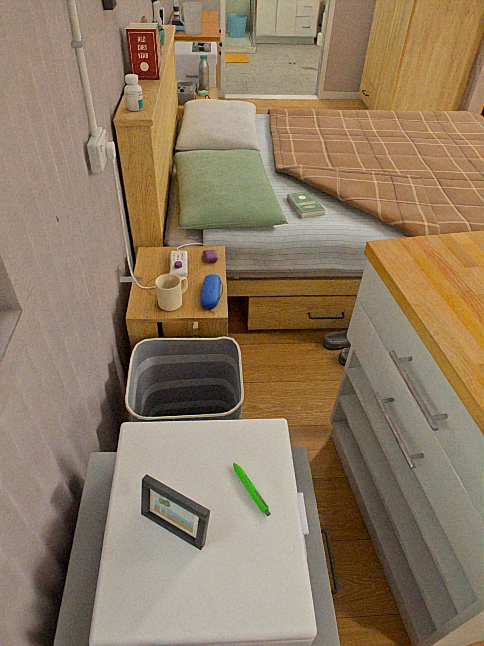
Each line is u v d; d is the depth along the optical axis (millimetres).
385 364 1186
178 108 2852
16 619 773
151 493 801
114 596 740
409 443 1108
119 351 1670
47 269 942
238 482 889
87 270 1235
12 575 727
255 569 776
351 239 1869
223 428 975
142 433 961
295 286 2029
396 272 1088
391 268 1099
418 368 1029
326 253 1900
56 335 978
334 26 4244
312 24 6068
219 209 1796
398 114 2792
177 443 947
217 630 710
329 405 1939
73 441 1105
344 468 1722
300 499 884
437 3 3301
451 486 951
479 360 893
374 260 1151
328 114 2766
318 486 1677
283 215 1842
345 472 1716
